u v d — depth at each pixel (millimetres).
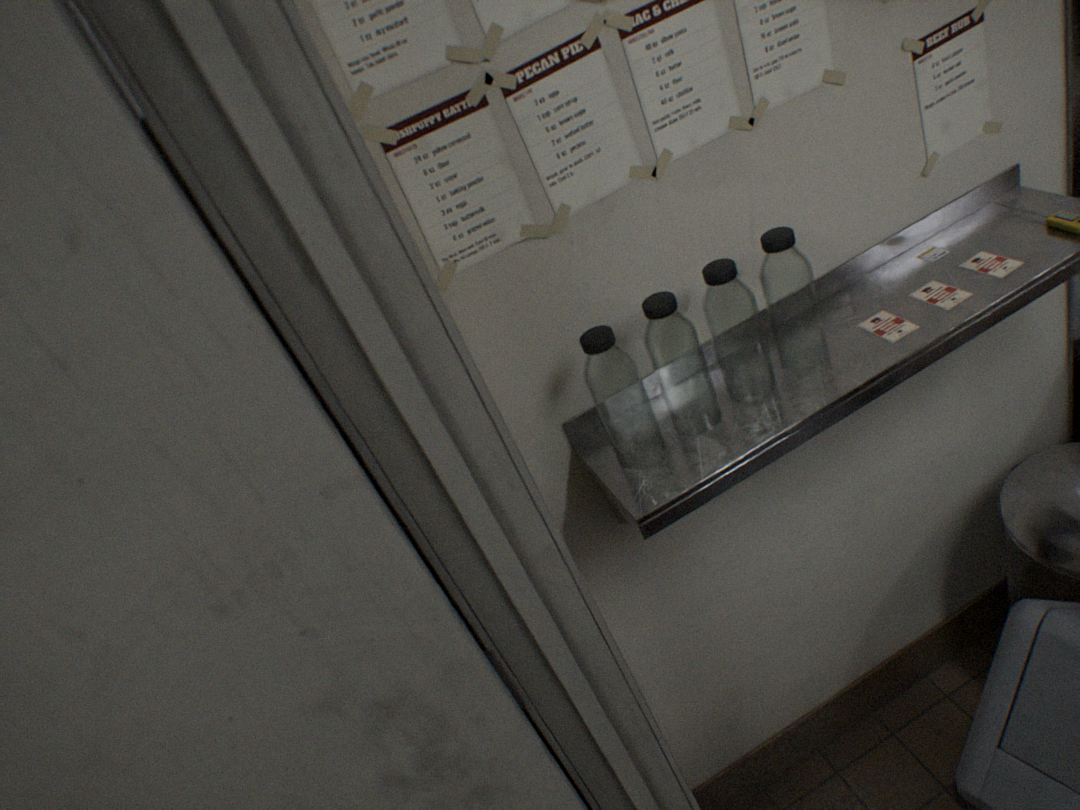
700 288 1174
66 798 726
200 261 595
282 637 754
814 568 1545
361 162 666
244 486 679
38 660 664
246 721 774
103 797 742
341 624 775
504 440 832
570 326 1117
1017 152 1304
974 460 1601
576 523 1268
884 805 1671
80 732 706
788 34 1058
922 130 1211
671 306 1009
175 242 583
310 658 776
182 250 587
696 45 1016
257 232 656
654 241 1112
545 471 1203
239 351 633
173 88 592
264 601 730
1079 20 1225
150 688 717
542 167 1005
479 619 919
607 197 1058
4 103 509
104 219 558
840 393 1070
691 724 1601
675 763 1181
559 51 954
